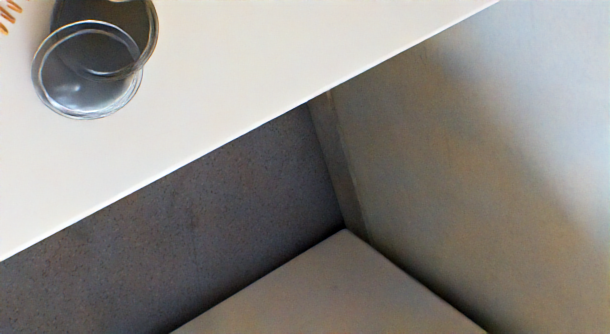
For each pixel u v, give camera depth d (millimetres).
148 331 1163
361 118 1028
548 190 711
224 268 1199
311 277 1151
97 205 254
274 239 1234
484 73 709
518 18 624
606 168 618
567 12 568
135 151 255
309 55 279
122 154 253
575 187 670
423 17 302
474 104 753
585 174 648
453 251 976
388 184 1060
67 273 1051
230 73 264
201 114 264
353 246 1191
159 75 250
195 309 1197
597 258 694
